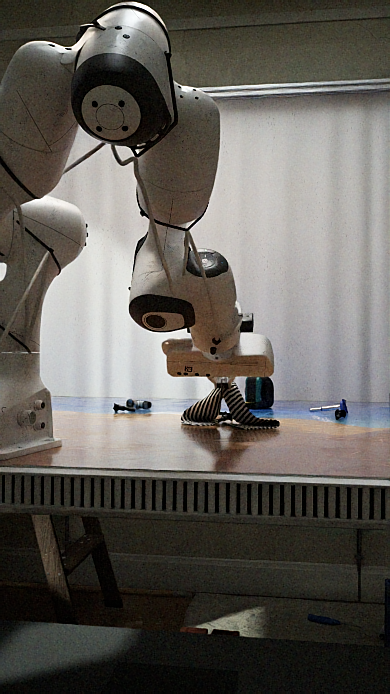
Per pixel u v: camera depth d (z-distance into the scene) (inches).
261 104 77.96
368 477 30.22
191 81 115.52
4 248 38.24
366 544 110.74
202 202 35.76
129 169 79.92
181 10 116.27
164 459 34.58
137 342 79.67
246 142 78.14
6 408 35.62
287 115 77.32
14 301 37.91
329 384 76.23
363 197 75.93
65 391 81.36
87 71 28.51
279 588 112.15
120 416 56.85
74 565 92.37
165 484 30.47
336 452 37.43
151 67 29.70
